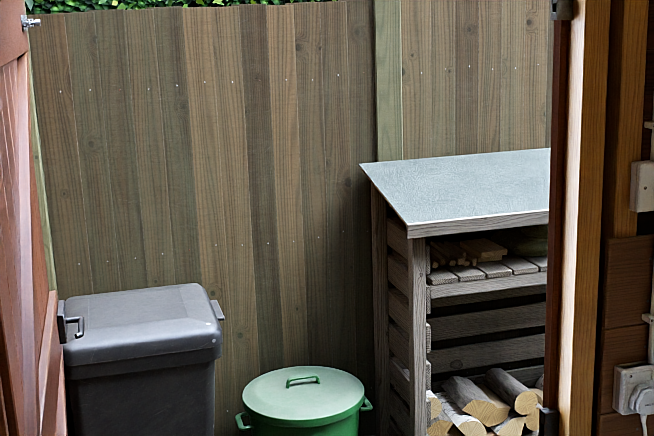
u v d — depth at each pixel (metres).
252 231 3.007
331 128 2.997
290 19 2.863
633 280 1.501
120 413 2.512
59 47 2.688
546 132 3.232
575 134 1.439
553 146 1.486
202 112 2.860
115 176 2.834
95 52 2.718
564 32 1.427
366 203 3.092
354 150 3.040
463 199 2.762
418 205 2.711
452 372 3.348
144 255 2.910
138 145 2.832
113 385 2.482
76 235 2.837
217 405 3.119
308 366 3.091
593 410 1.605
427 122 3.081
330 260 3.112
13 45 1.725
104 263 2.885
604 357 1.522
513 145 3.200
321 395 2.835
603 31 1.389
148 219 2.896
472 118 3.127
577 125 1.430
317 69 2.928
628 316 1.516
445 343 3.314
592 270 1.489
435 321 3.213
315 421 2.722
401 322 3.004
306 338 3.144
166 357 2.489
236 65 2.850
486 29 3.069
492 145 3.175
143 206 2.883
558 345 1.564
